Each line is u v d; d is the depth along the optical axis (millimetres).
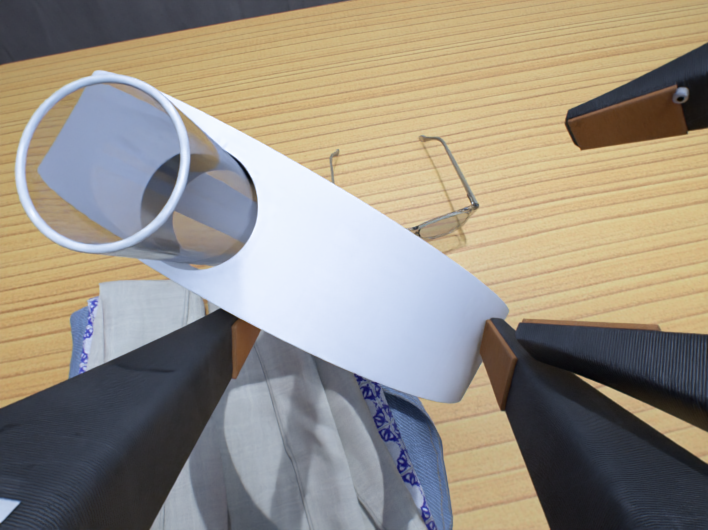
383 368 96
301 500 294
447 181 446
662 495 52
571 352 71
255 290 85
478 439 323
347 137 485
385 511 269
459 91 512
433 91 514
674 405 61
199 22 1066
